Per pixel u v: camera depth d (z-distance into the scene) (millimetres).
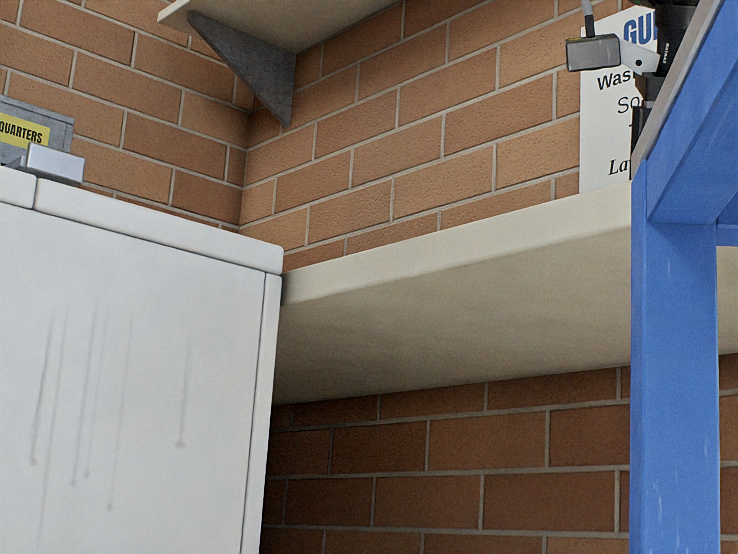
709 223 539
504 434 1356
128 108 1842
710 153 451
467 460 1395
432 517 1421
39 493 845
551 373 1306
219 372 972
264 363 1006
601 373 1260
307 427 1670
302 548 1616
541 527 1279
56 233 889
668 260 539
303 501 1638
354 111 1757
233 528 956
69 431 870
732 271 834
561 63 1419
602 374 1259
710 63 413
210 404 961
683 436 516
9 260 859
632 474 540
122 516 889
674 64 476
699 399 520
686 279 536
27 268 868
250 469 979
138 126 1850
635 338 551
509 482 1332
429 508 1429
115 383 904
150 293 939
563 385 1300
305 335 1180
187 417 944
